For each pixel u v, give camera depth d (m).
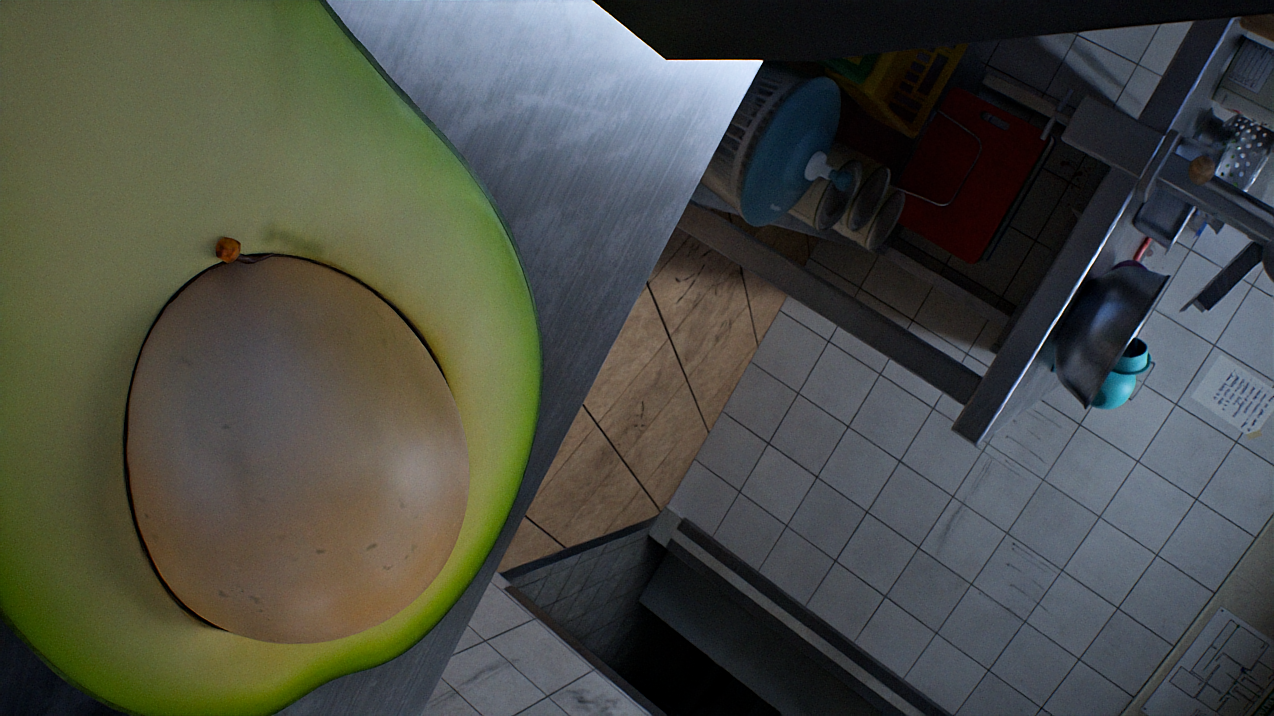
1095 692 2.727
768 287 2.972
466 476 0.116
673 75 0.192
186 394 0.086
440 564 0.115
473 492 0.139
